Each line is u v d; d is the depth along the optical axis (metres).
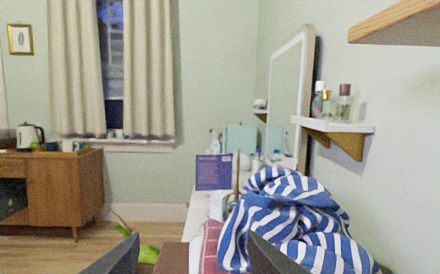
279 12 1.478
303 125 0.716
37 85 2.225
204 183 1.222
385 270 0.545
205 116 2.303
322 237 0.360
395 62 0.529
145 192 2.399
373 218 0.589
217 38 2.202
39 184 1.911
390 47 0.544
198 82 2.255
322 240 0.358
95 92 2.100
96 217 2.411
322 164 0.864
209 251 0.430
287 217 0.349
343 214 0.443
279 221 0.344
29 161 1.882
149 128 2.211
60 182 1.913
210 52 2.218
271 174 0.490
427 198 0.444
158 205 2.414
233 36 2.202
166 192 2.404
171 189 2.401
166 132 2.216
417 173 0.466
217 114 2.303
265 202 0.353
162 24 2.076
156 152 2.343
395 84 0.527
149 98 2.181
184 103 2.280
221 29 2.191
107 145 2.304
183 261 0.516
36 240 2.060
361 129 0.587
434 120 0.433
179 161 2.361
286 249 0.330
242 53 2.226
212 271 0.382
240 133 1.847
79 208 1.948
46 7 2.002
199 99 2.278
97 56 2.083
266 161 1.444
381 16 0.267
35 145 2.021
